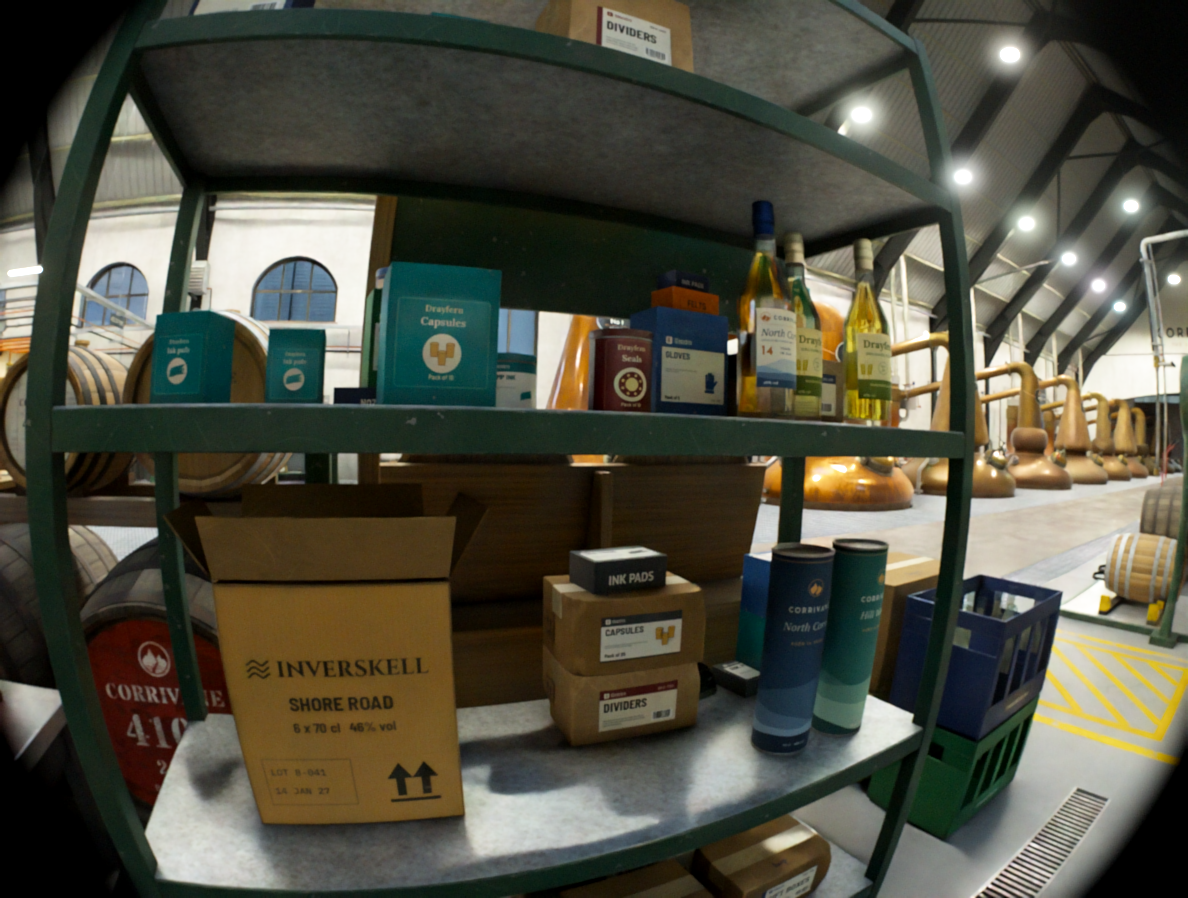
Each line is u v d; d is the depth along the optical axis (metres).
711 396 0.955
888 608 1.337
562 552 1.227
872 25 0.705
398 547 0.562
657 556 0.918
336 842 0.527
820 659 0.793
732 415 0.987
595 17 0.583
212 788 0.562
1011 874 0.823
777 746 0.787
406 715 0.598
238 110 0.538
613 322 6.722
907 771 0.824
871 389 0.806
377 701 0.584
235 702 0.516
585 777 0.744
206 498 1.067
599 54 0.512
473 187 0.896
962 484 0.789
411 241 0.954
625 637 0.853
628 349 0.783
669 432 0.565
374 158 0.755
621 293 1.122
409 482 1.062
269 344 0.674
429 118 0.651
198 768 0.597
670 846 0.603
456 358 0.689
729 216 1.012
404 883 0.479
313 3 0.497
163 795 0.506
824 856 0.831
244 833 0.493
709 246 1.199
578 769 0.766
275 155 0.689
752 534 1.424
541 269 1.055
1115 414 19.100
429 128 0.679
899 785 0.833
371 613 0.580
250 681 0.524
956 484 0.800
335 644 0.565
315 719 0.555
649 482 1.265
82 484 0.931
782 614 0.788
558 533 1.212
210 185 0.713
